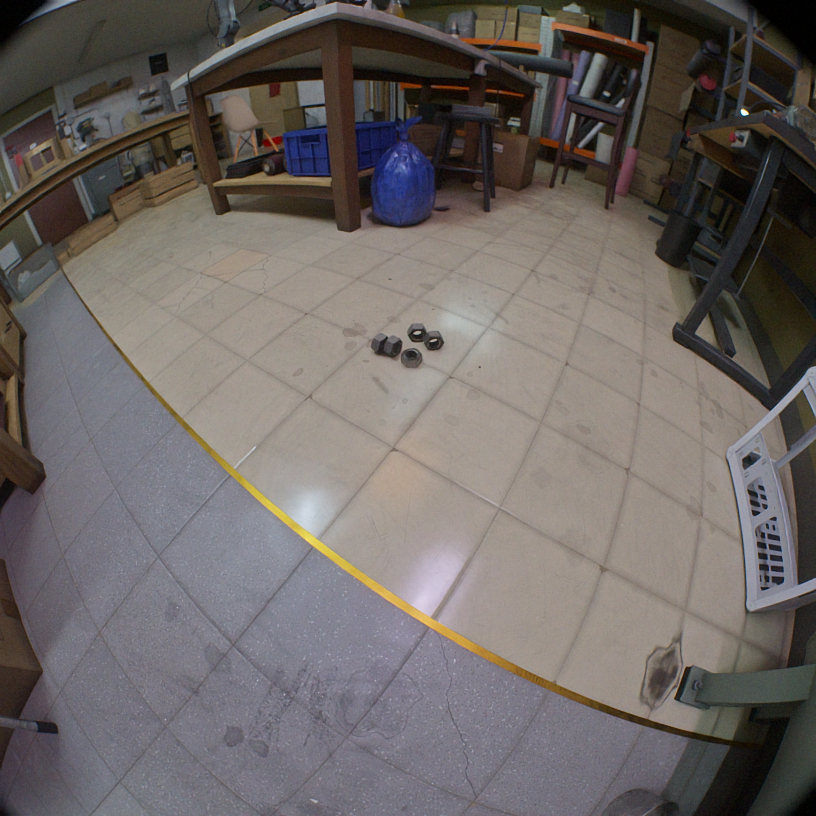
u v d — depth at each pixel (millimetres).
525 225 1166
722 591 348
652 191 2109
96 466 500
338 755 269
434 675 338
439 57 755
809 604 229
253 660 339
